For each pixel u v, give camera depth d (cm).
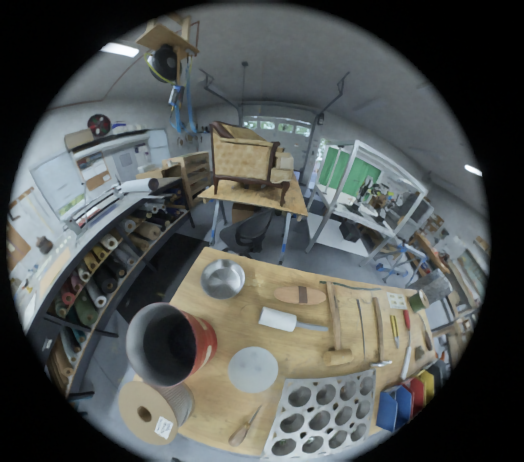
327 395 11.4
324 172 151.3
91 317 34.7
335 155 125.5
